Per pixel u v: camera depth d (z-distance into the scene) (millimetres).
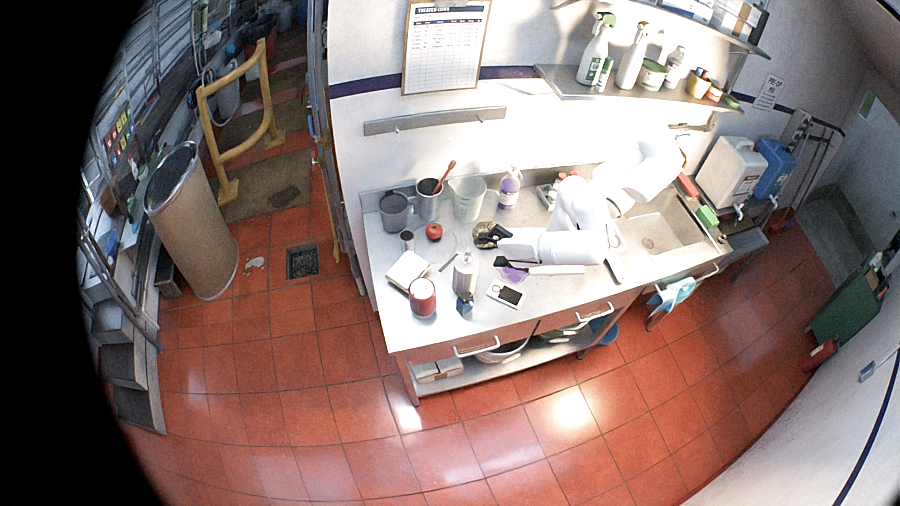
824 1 998
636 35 916
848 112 2297
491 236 881
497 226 855
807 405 1504
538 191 1478
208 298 1572
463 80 997
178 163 1110
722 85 1431
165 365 1094
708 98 1255
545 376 1909
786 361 2222
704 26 875
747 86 1491
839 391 1182
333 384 1599
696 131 1651
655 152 864
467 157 1278
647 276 1347
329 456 1336
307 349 1669
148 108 1033
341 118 937
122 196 911
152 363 962
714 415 1884
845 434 680
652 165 864
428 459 1490
